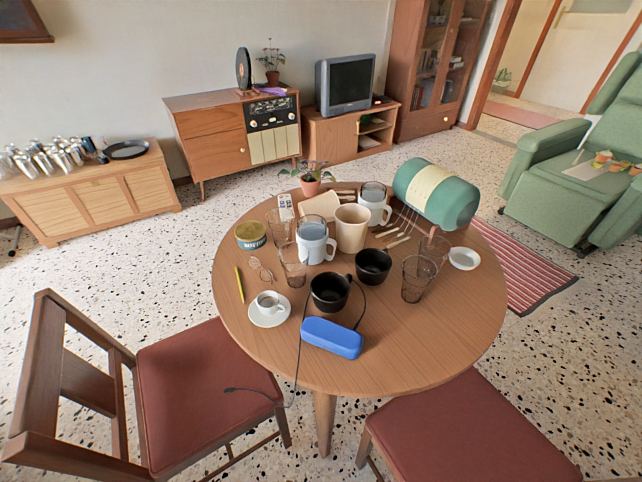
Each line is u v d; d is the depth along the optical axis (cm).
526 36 439.9
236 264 98.5
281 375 72.4
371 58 258.2
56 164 198.8
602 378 145.8
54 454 56.6
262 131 251.4
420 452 82.6
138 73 221.0
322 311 82.3
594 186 186.9
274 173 299.4
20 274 199.3
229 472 118.5
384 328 80.1
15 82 195.2
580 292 184.5
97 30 199.2
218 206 256.8
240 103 228.6
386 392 67.8
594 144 224.1
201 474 118.1
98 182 207.6
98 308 177.9
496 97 481.1
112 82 216.8
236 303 86.6
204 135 230.6
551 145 214.5
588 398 139.0
